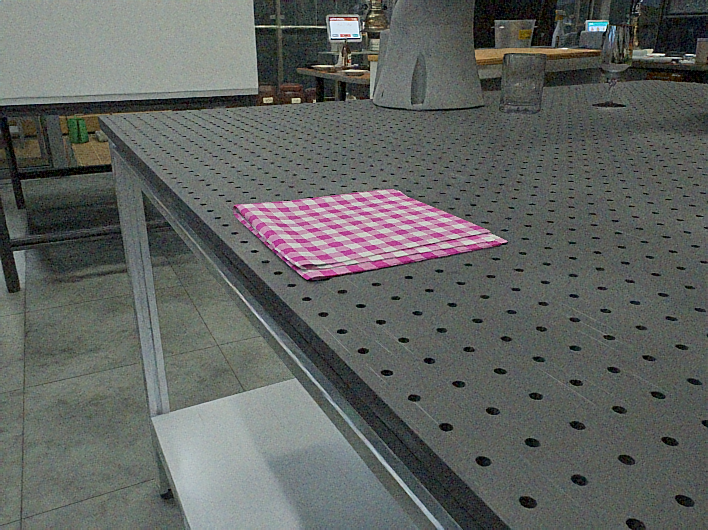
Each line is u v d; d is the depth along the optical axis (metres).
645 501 0.225
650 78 5.212
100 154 5.360
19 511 1.437
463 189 0.648
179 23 2.526
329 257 0.448
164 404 1.382
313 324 0.357
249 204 0.553
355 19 4.965
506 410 0.277
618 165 0.752
